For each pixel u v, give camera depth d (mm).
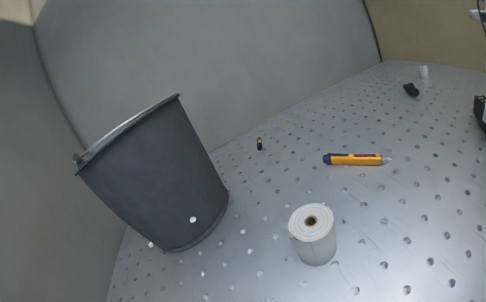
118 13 484
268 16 687
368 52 901
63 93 528
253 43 730
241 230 326
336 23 771
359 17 778
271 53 771
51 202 355
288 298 182
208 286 244
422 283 97
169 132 274
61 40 409
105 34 507
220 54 715
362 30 823
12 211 173
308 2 687
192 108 780
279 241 268
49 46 384
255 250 273
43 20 285
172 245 322
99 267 430
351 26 797
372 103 471
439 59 473
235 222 350
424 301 78
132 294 268
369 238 192
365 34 840
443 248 104
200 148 356
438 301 63
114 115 675
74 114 593
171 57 660
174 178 281
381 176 260
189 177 305
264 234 294
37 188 309
